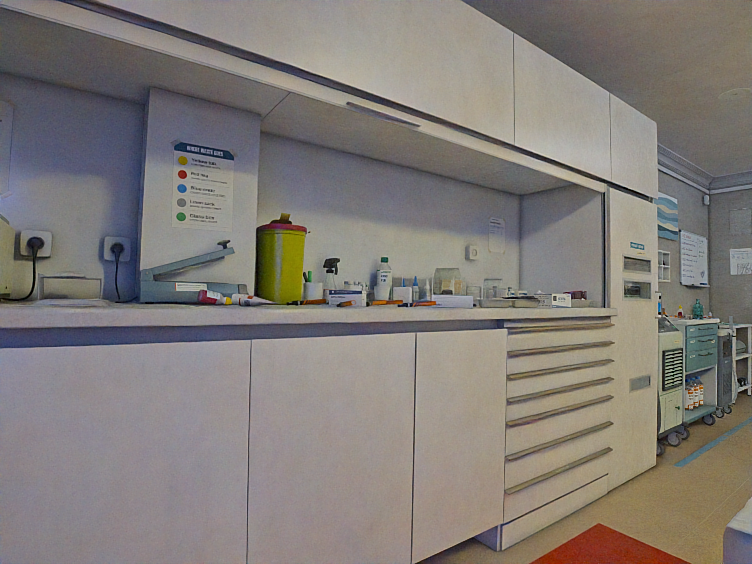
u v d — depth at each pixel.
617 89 2.890
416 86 1.438
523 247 2.670
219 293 1.300
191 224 1.401
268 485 1.109
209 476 1.022
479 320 1.664
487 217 2.518
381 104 1.392
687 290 4.461
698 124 3.398
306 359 1.181
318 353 1.203
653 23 2.164
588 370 2.058
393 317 1.324
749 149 3.895
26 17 0.976
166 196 1.358
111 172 1.406
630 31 2.243
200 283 1.339
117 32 0.947
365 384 1.294
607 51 2.443
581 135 2.065
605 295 2.225
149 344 0.953
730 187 4.741
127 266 1.431
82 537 0.865
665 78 2.711
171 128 1.369
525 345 1.763
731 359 3.760
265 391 1.110
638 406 2.399
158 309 0.943
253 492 1.085
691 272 4.512
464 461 1.540
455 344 1.522
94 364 0.889
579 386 1.972
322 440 1.205
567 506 1.952
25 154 1.268
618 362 2.259
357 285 1.871
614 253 2.253
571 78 2.026
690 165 4.391
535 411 1.798
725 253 4.765
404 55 1.410
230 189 1.479
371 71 1.329
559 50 2.457
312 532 1.179
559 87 1.961
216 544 1.026
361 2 1.312
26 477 0.814
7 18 0.977
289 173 1.787
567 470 1.939
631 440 2.344
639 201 2.451
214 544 1.024
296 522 1.152
